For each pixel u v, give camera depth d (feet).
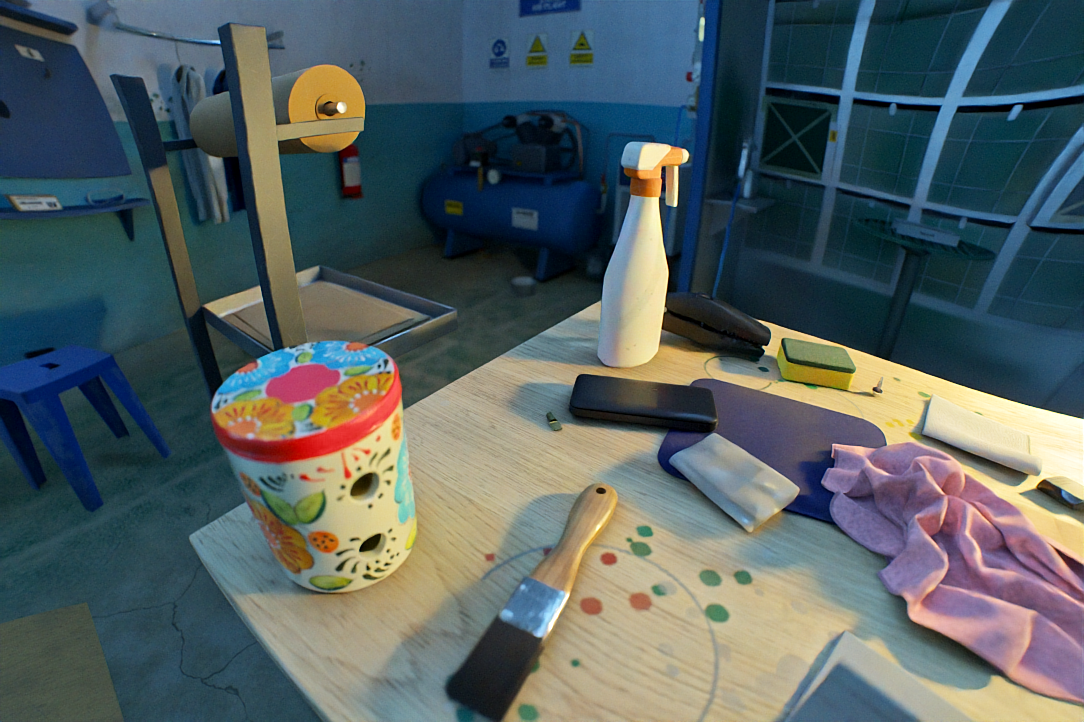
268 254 1.740
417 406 1.660
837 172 7.097
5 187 5.852
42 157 5.972
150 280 7.686
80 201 6.434
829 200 7.377
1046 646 0.833
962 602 0.892
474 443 1.492
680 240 9.251
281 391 0.891
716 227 6.828
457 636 0.922
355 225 11.296
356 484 1.263
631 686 0.831
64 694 1.705
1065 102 5.778
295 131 1.659
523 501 1.280
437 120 12.136
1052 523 1.137
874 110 6.340
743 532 1.182
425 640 0.909
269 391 0.889
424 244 13.362
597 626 0.954
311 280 3.737
